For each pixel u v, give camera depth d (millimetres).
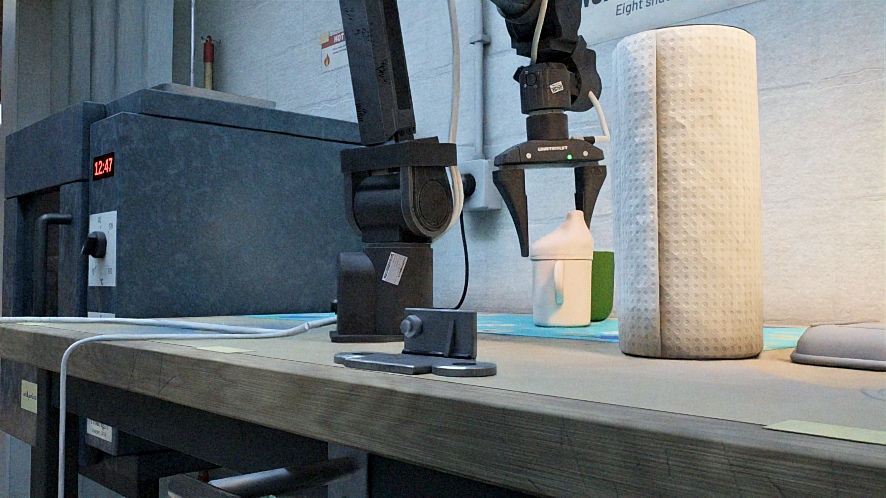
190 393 594
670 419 321
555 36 930
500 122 1424
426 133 1568
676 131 557
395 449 420
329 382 465
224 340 729
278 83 1977
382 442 428
